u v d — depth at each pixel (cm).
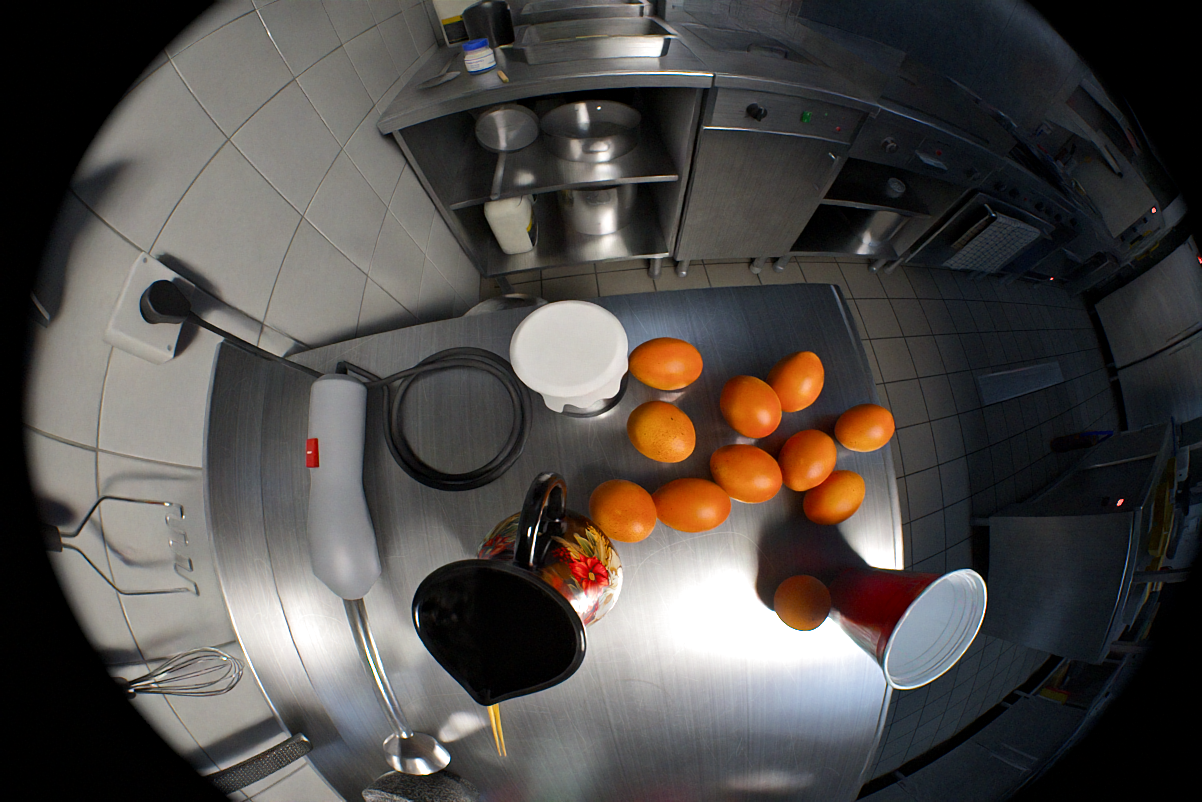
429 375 29.8
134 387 11.6
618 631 24.1
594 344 20.9
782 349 30.2
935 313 131.6
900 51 55.5
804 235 120.8
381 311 60.3
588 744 20.4
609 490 23.8
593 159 84.1
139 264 9.0
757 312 31.2
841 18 51.8
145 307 10.5
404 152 57.9
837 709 20.5
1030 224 74.5
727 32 56.9
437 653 10.9
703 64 47.4
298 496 26.6
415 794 11.1
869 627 16.3
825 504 23.1
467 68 46.0
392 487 27.1
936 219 91.5
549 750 20.0
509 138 87.1
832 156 67.3
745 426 25.1
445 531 26.2
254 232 26.6
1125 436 71.3
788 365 25.8
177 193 12.0
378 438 28.3
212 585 15.7
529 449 28.1
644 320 30.9
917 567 102.3
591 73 45.4
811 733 19.7
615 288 132.8
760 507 26.7
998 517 87.5
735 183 81.8
